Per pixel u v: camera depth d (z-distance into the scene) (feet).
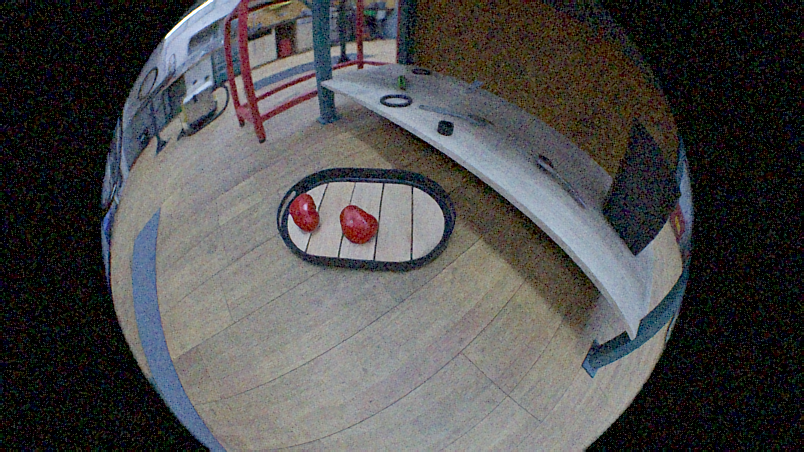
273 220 2.078
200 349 1.114
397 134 3.064
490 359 1.343
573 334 1.359
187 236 1.867
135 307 0.843
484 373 1.276
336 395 1.163
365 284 1.727
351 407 1.112
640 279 0.870
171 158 3.179
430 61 3.259
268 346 1.328
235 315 1.434
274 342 1.358
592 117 1.664
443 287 1.726
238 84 6.599
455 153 1.599
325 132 3.104
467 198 2.331
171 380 0.572
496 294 1.679
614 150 1.574
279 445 0.723
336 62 6.442
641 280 0.861
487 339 1.448
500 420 0.982
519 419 0.945
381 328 1.514
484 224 2.124
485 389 1.189
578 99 1.708
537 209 1.289
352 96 2.292
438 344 1.442
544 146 1.832
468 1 1.868
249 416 0.849
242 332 1.353
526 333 1.445
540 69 1.912
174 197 2.293
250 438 0.654
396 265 1.659
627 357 0.870
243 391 1.007
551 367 1.207
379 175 2.329
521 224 2.138
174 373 0.702
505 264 1.853
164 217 2.021
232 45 6.391
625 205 1.014
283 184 2.402
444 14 2.352
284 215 2.032
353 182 2.331
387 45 9.454
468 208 2.244
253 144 3.006
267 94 3.549
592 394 0.815
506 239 2.019
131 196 2.430
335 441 0.890
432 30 2.758
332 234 1.926
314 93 3.234
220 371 1.054
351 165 2.607
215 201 2.231
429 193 2.262
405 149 2.833
